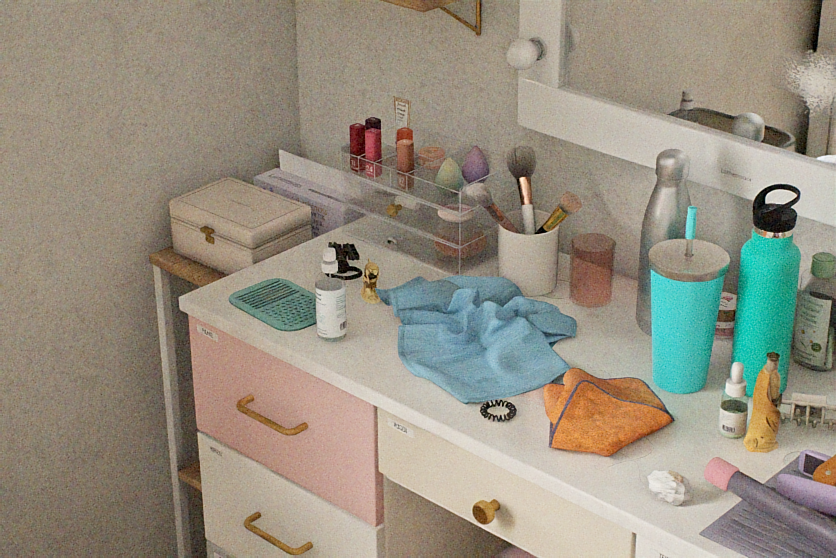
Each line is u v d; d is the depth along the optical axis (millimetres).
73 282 2570
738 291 2056
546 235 2304
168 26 2553
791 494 1863
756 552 1794
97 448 2717
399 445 2124
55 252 2525
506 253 2326
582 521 1932
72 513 2720
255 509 2412
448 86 2555
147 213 2639
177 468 2781
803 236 2191
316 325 2270
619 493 1902
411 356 2173
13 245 2462
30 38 2371
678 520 1853
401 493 2235
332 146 2795
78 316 2599
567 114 2345
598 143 2324
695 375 2087
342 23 2674
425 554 2323
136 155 2585
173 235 2600
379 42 2629
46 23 2383
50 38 2396
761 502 1801
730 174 2183
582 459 1966
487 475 2023
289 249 2487
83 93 2471
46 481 2656
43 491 2658
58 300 2559
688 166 2135
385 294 2343
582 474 1937
